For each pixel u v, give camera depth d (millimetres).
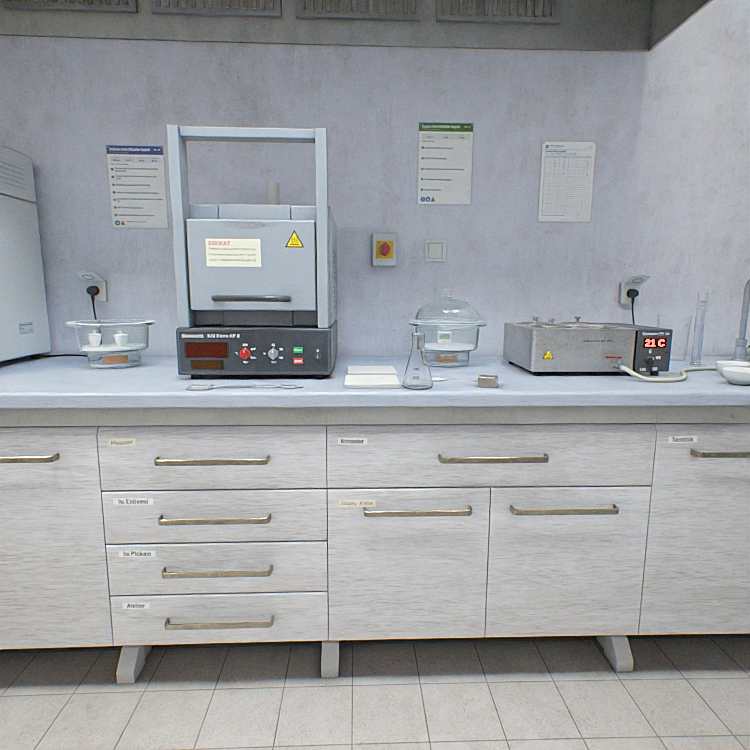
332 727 1400
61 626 1459
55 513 1406
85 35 1859
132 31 1863
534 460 1399
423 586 1482
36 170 1936
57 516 1407
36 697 1502
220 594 1464
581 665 1636
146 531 1424
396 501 1438
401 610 1492
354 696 1505
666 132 2001
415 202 2006
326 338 1502
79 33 1858
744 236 2076
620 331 1589
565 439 1428
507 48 1922
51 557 1425
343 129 1953
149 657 1662
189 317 1491
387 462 1419
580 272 2074
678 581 1510
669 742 1364
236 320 1559
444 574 1479
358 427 1410
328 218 1521
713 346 2144
